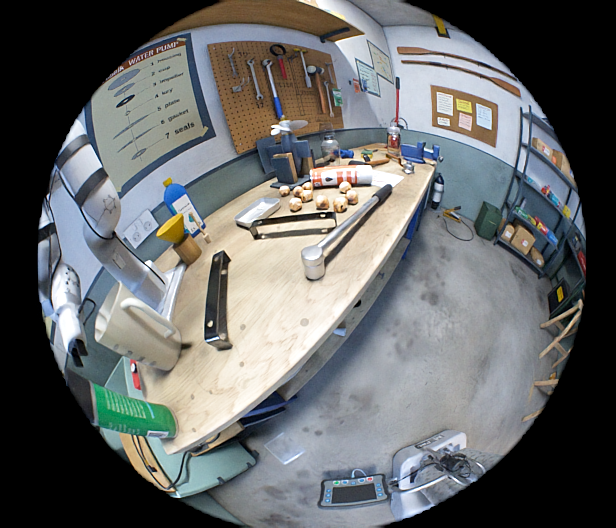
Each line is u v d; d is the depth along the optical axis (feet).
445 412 1.386
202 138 1.277
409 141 5.023
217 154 1.549
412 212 1.146
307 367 2.261
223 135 1.453
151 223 1.247
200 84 0.743
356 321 2.678
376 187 1.491
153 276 0.788
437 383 1.949
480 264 3.458
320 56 1.265
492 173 2.847
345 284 0.784
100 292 0.739
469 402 1.233
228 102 1.151
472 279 3.250
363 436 1.631
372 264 0.836
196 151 1.320
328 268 0.873
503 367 1.219
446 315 2.906
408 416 1.682
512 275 2.621
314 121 2.214
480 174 3.385
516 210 2.272
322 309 0.715
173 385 0.465
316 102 1.981
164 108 0.646
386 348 2.857
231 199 2.034
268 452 1.498
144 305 0.394
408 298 3.517
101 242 0.360
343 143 3.112
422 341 2.714
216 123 1.282
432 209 5.819
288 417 2.147
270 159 2.009
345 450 1.457
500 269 3.009
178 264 1.211
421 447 0.896
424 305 3.271
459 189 4.664
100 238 0.322
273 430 1.925
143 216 1.125
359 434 1.684
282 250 1.043
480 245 3.945
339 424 1.928
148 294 0.721
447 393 1.684
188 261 1.132
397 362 2.582
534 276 1.918
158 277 0.834
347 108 2.590
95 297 0.651
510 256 3.093
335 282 0.803
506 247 3.424
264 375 0.535
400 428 1.542
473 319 2.528
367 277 0.788
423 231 5.017
